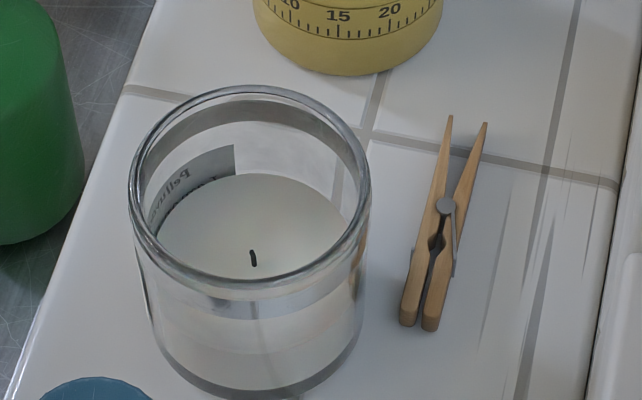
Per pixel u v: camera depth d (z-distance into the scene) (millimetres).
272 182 474
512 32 543
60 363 475
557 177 511
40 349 478
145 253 422
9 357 630
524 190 509
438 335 481
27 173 617
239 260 463
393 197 507
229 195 473
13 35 580
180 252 463
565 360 476
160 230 464
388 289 489
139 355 477
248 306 416
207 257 463
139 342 479
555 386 472
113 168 513
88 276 491
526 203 506
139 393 382
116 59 709
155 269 422
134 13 723
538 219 503
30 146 606
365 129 521
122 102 527
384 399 469
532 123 523
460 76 533
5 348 632
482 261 495
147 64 535
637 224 424
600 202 506
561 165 514
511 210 505
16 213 633
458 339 480
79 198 670
